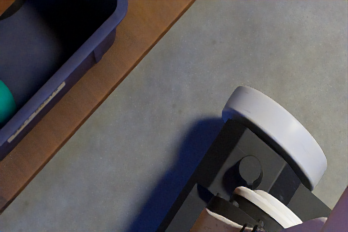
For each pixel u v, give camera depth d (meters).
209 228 0.725
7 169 1.148
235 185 1.172
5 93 1.137
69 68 1.045
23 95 1.163
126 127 1.392
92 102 1.172
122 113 1.396
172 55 1.419
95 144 1.384
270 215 0.726
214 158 1.194
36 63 1.172
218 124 1.403
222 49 1.426
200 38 1.427
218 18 1.435
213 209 0.742
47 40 1.179
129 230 1.363
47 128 1.161
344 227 0.087
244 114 1.222
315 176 1.252
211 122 1.403
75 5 1.190
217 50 1.425
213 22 1.433
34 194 1.363
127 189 1.375
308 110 1.418
